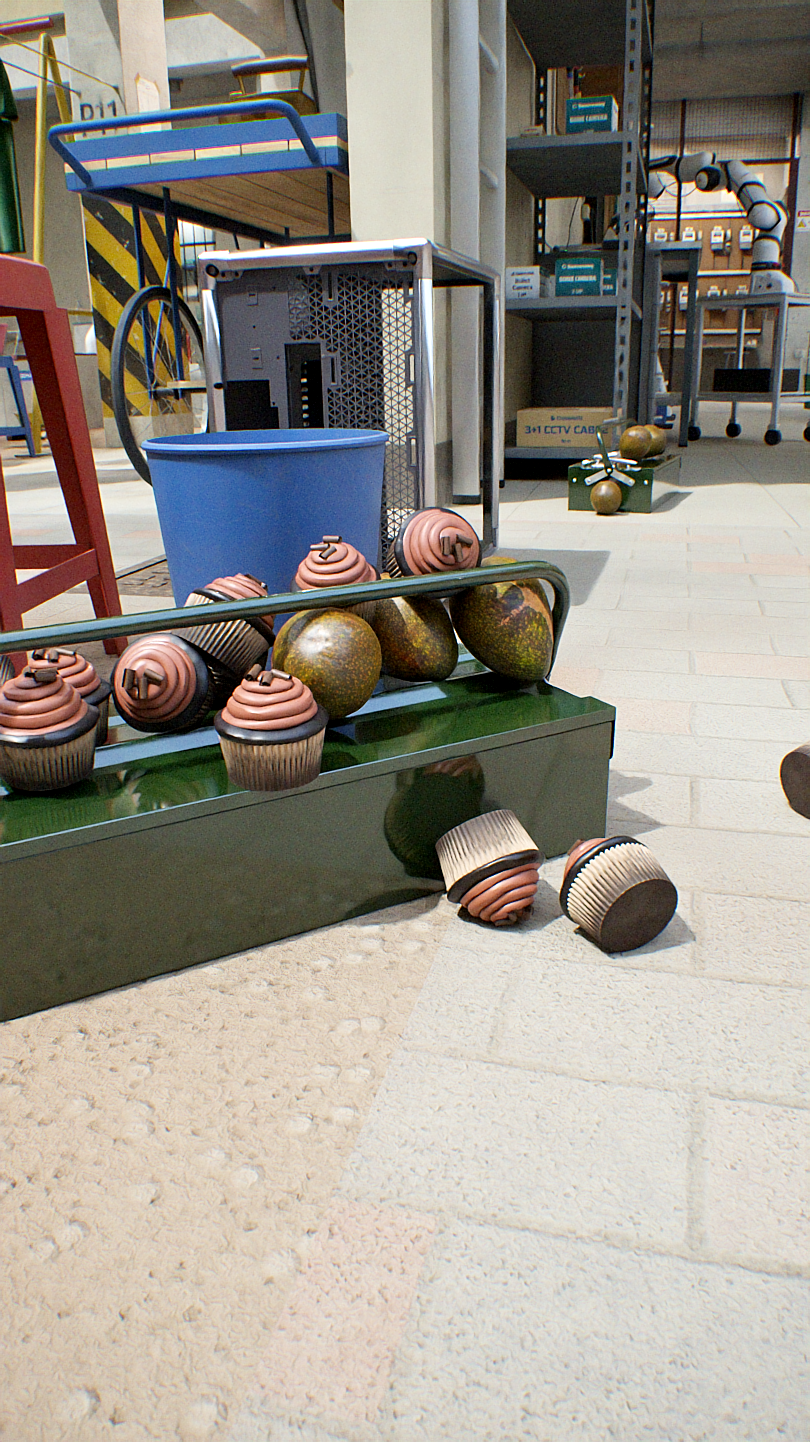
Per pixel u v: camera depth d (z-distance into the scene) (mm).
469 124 2211
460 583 662
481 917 607
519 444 2998
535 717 664
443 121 2226
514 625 697
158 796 553
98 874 531
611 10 2764
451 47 2166
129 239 4584
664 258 3965
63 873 521
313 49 3012
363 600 632
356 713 685
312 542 894
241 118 2323
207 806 549
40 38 4379
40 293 1014
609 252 3543
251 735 543
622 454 2330
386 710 694
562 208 4360
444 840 610
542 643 707
